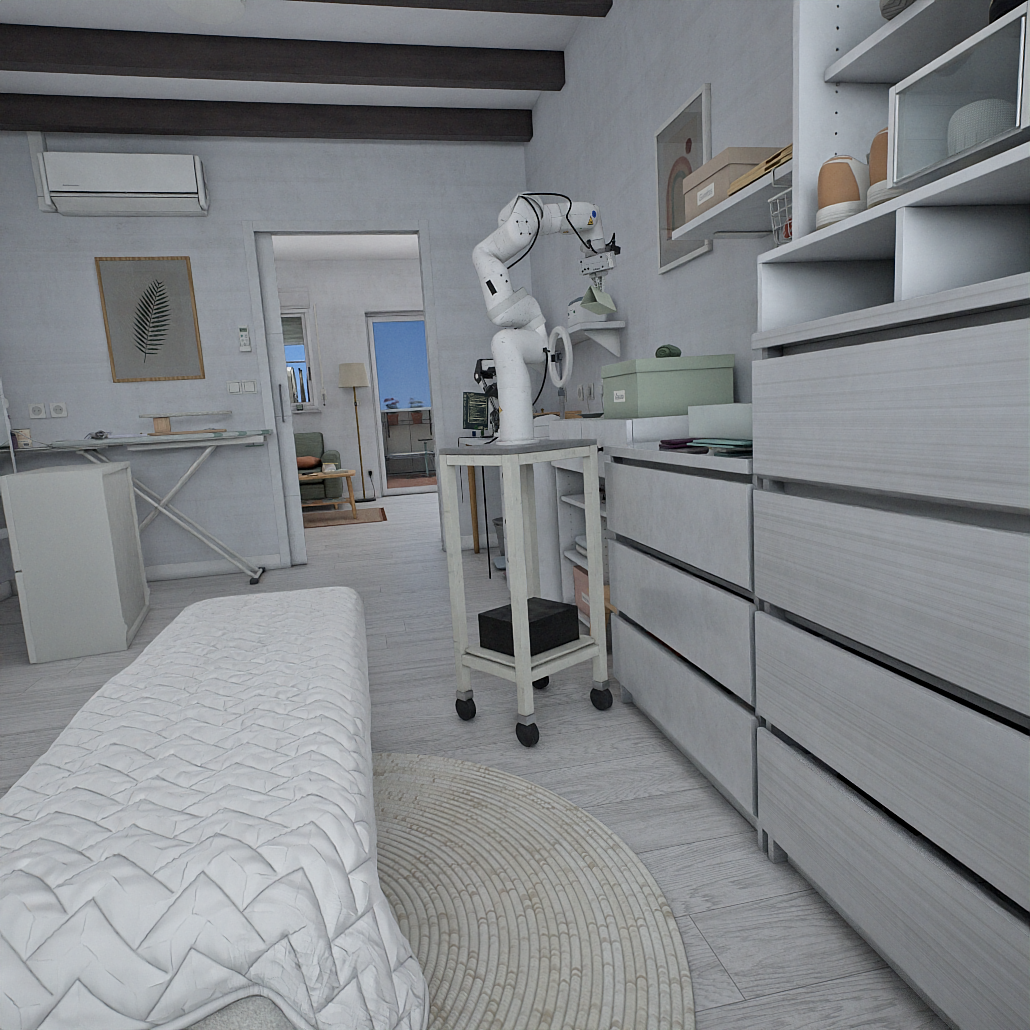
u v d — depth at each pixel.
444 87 3.654
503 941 1.236
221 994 0.688
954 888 0.931
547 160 4.122
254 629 1.574
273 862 0.736
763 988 1.119
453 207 4.560
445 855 1.491
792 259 1.227
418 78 3.543
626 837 1.523
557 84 3.699
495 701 2.277
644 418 2.138
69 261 4.162
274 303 4.446
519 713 1.950
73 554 2.971
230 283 4.350
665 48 2.584
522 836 1.537
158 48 3.298
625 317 3.176
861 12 1.213
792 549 1.209
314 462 7.443
